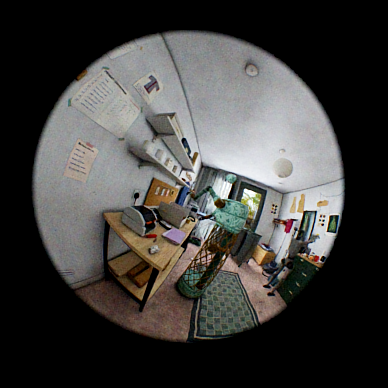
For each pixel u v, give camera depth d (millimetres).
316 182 673
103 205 455
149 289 285
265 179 1912
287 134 596
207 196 2641
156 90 459
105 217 435
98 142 317
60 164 146
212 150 1834
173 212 823
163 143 848
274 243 1618
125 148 500
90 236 357
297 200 1316
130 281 432
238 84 437
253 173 1963
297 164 829
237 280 946
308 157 554
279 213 1944
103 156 378
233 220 688
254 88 393
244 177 2412
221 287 795
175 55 268
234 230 654
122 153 494
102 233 460
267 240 1909
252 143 1121
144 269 629
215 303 499
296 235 980
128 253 709
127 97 323
